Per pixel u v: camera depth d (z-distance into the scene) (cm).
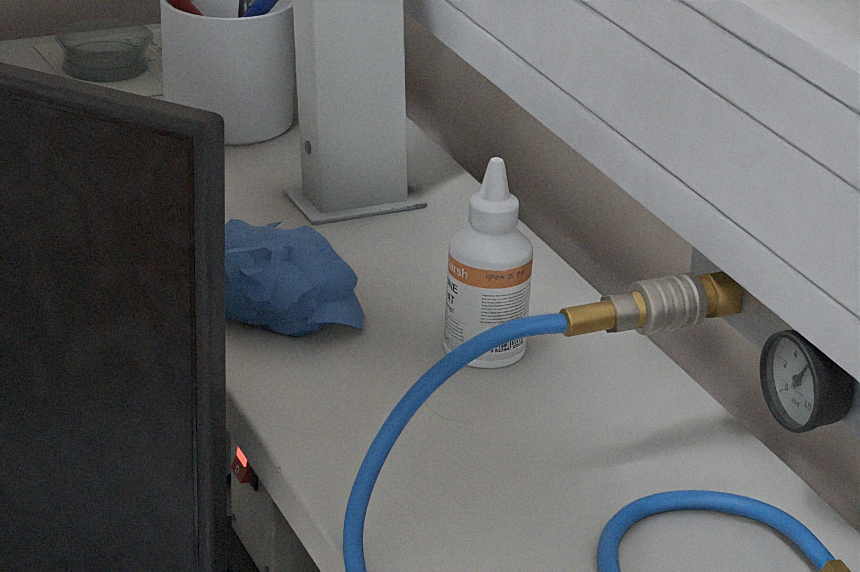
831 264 71.9
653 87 81.7
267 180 107.5
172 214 77.1
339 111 101.0
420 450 83.8
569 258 104.6
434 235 102.3
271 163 109.5
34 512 87.6
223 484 83.4
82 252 80.0
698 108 78.7
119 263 79.4
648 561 77.3
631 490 81.8
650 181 83.2
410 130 114.4
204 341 79.2
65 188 79.0
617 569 75.6
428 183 108.0
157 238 77.9
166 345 80.0
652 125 82.3
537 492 81.4
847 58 69.7
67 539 87.3
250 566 112.6
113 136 76.8
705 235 79.8
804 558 78.0
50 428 84.9
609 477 82.6
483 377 89.5
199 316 78.7
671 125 80.9
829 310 72.5
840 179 70.8
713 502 80.0
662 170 82.2
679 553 77.9
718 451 84.8
